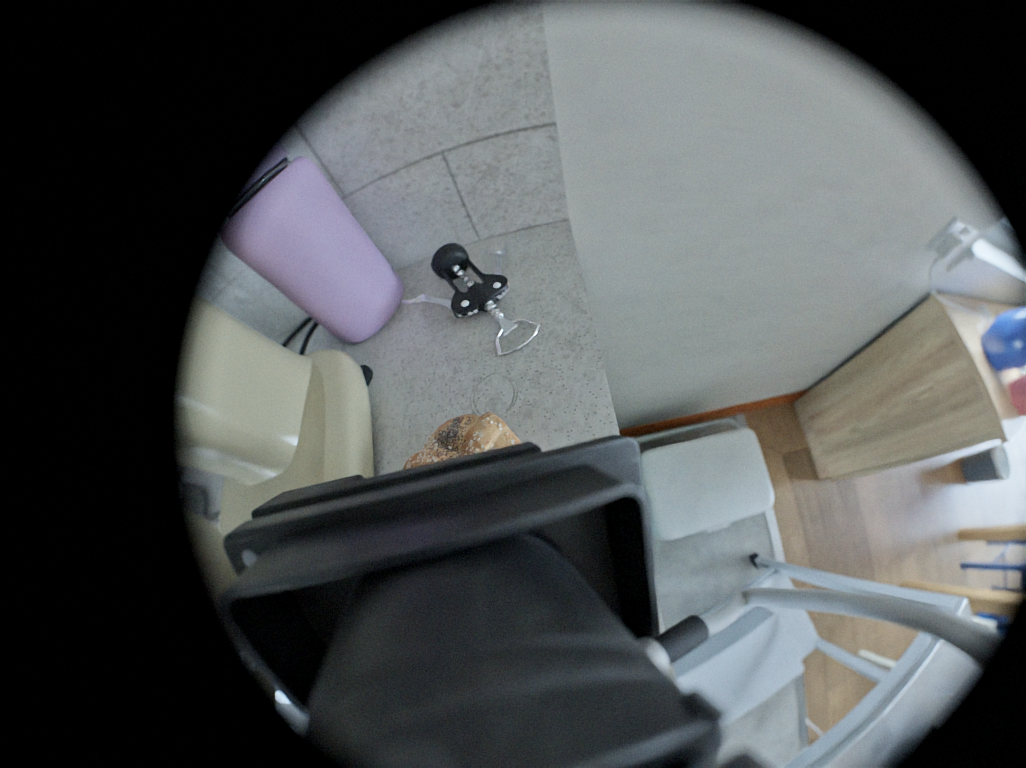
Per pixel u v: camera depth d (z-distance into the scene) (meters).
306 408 0.137
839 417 0.885
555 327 0.194
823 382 0.938
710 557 0.966
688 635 0.055
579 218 0.246
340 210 0.114
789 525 0.995
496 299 0.198
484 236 0.229
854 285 0.411
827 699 0.722
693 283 0.378
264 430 0.103
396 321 0.202
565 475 0.060
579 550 0.068
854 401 0.796
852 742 0.148
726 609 0.064
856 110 0.119
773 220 0.272
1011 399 0.308
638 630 0.069
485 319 0.198
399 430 0.170
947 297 0.401
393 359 0.189
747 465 0.735
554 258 0.219
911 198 0.204
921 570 0.878
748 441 0.757
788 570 0.687
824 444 0.994
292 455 0.125
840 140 0.155
